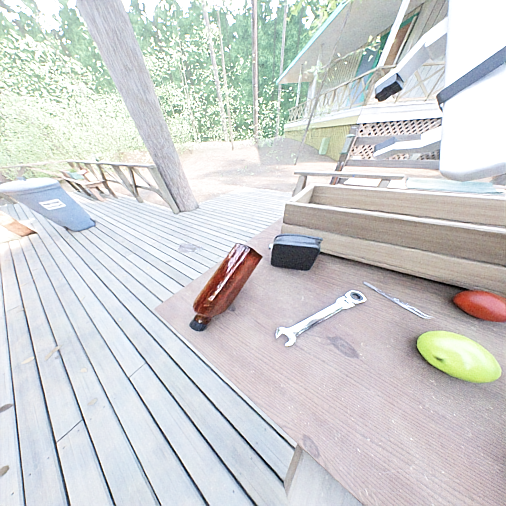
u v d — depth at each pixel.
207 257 1.487
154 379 0.744
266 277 0.374
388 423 0.179
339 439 0.172
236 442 0.575
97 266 1.476
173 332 0.945
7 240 1.960
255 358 0.239
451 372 0.189
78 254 1.730
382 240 0.309
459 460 0.157
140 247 1.707
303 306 0.306
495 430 0.170
